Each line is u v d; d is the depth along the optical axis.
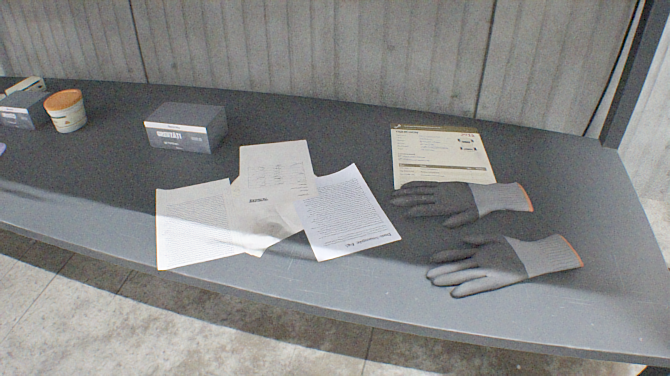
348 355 0.763
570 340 0.556
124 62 1.265
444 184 0.805
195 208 0.782
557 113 1.034
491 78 1.027
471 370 0.732
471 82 1.048
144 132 0.998
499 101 1.060
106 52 1.255
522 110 1.056
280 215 0.768
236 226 0.744
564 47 0.925
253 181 0.844
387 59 1.067
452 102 1.097
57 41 1.270
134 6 1.129
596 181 0.849
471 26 0.959
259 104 1.098
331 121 1.028
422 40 1.013
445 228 0.743
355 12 1.009
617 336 0.554
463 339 0.589
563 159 0.912
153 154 0.923
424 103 1.119
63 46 1.278
